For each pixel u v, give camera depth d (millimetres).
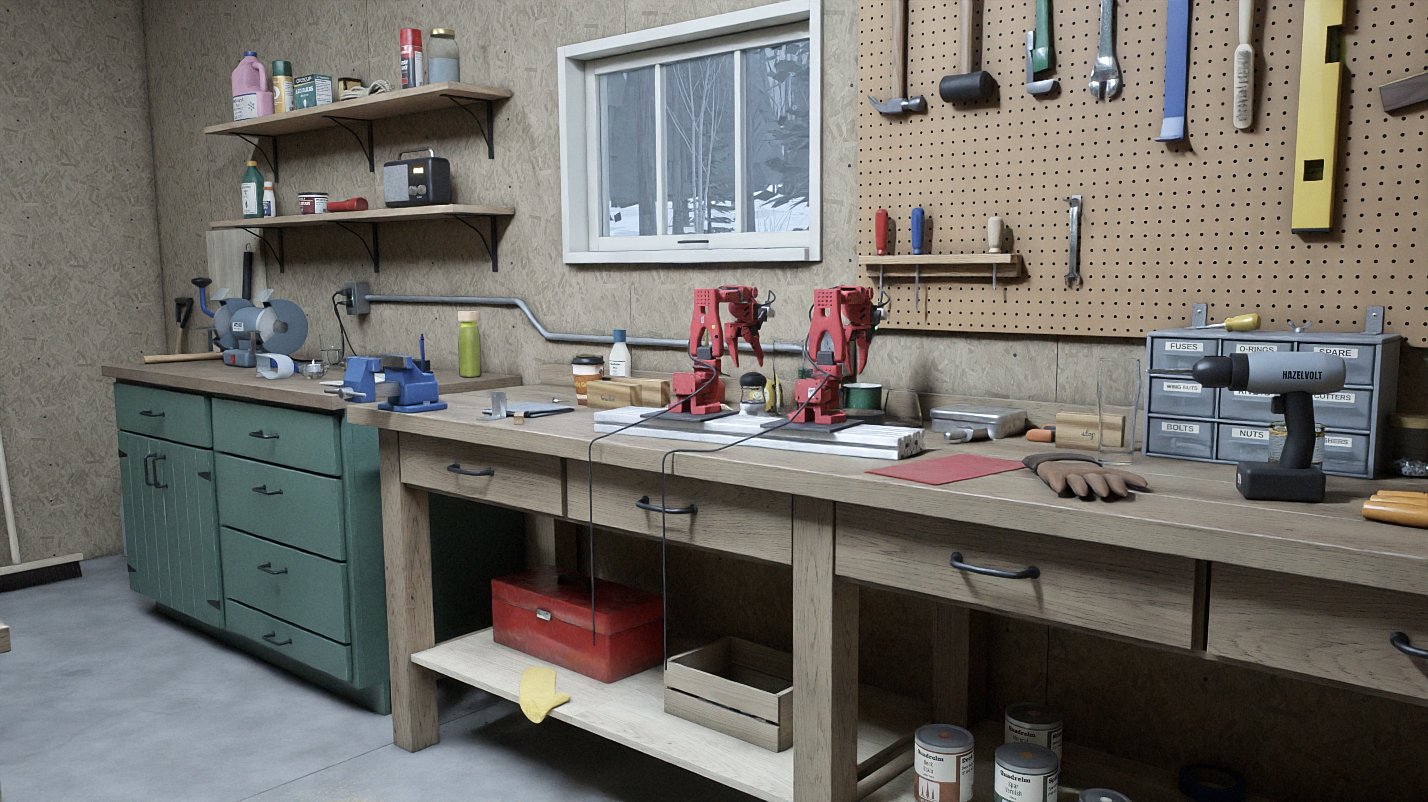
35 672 3459
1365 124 1825
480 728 3009
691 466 2034
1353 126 1836
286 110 3864
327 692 3274
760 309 2467
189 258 4744
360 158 3810
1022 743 1988
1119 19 2067
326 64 3888
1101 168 2118
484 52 3317
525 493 2443
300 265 4147
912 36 2352
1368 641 1378
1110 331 2139
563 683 2624
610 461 2176
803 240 2696
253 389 3161
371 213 3408
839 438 2002
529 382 3341
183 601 3679
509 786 2672
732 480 1972
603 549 3201
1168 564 1531
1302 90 1857
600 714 2441
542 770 2755
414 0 3517
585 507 2316
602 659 2616
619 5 2934
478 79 3349
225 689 3305
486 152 3361
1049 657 2320
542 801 2596
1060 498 1624
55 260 4615
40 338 4596
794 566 1963
